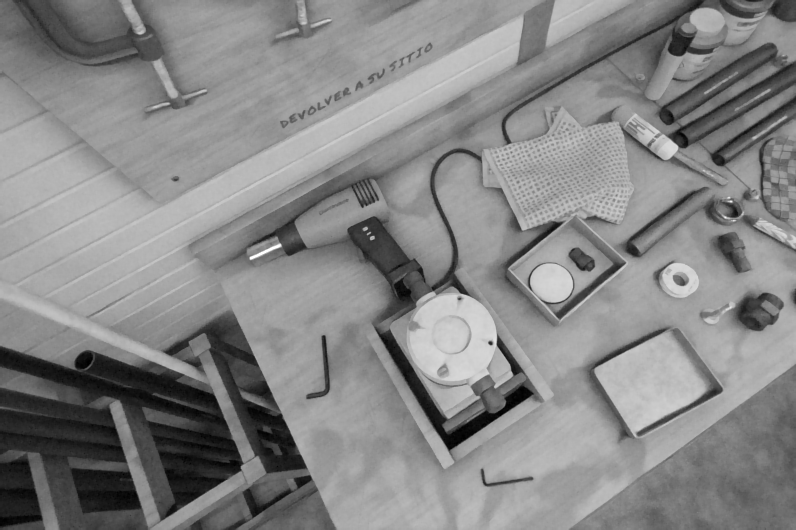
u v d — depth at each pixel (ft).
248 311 2.550
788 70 2.771
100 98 1.557
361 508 2.141
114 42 1.385
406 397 1.992
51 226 1.940
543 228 2.606
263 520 4.575
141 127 1.721
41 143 1.644
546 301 2.420
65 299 2.326
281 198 2.539
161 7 1.435
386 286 2.545
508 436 2.210
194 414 3.254
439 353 1.609
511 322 2.417
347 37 1.891
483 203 2.694
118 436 2.935
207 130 1.887
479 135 2.876
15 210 1.795
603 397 2.244
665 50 2.877
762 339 2.291
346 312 2.505
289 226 2.496
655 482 4.686
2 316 2.192
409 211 2.711
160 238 2.341
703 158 2.697
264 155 2.269
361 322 2.478
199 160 1.988
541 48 2.775
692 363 2.264
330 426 2.288
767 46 2.840
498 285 2.499
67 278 2.220
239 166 2.243
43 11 1.229
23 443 2.454
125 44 1.402
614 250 2.406
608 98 2.909
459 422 1.812
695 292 2.404
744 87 2.863
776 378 2.228
